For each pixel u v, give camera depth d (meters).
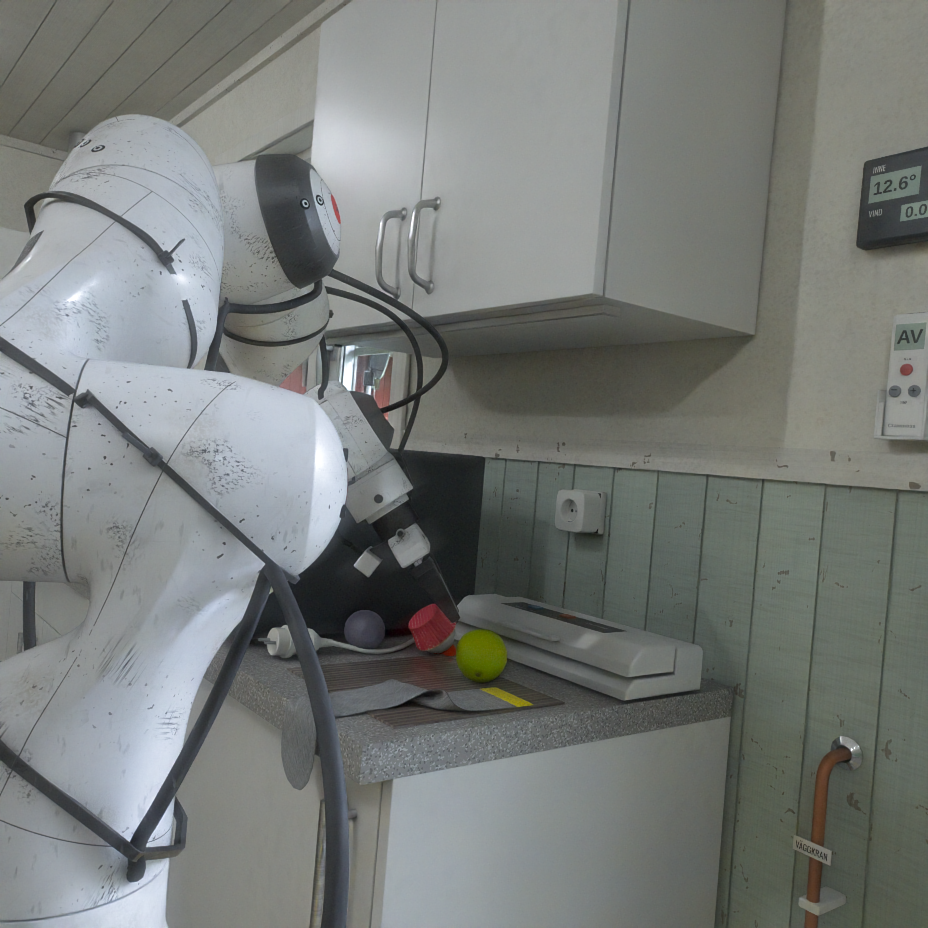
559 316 1.175
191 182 0.546
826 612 1.152
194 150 0.582
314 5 2.414
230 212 0.646
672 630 1.350
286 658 1.197
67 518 0.382
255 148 2.717
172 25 2.607
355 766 0.880
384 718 0.956
